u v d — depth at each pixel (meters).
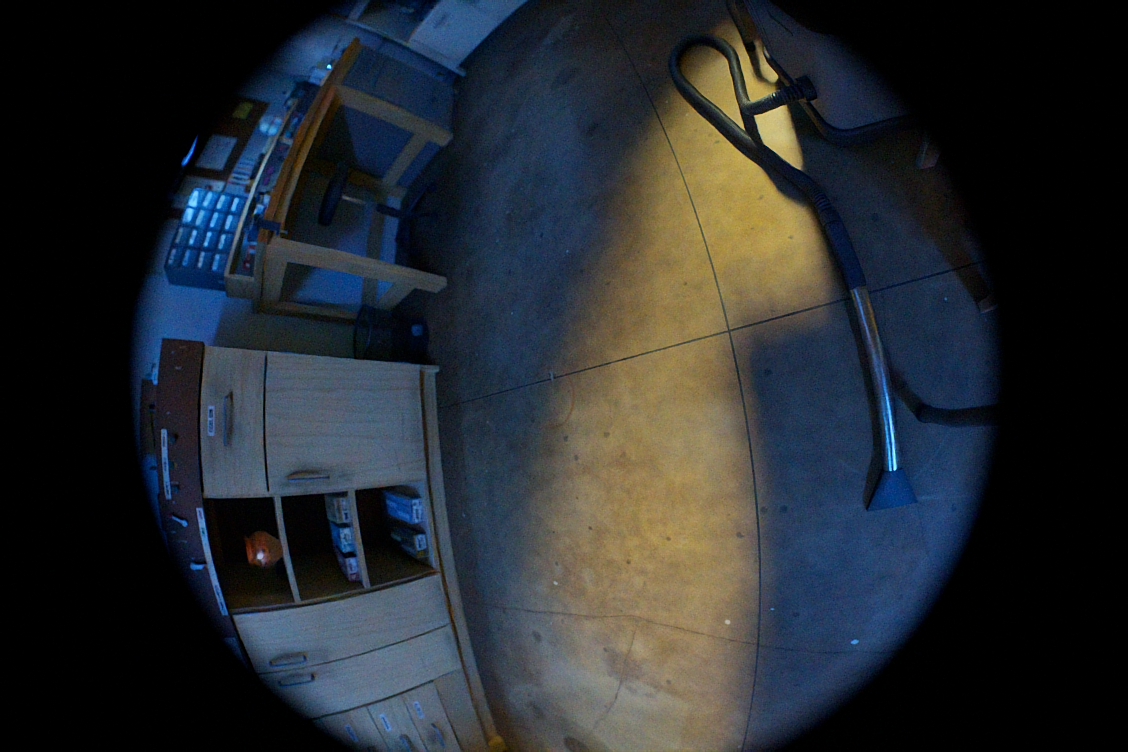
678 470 0.668
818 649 0.408
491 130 1.272
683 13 0.659
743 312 0.601
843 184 0.457
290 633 0.627
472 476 1.147
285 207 0.856
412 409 1.199
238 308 1.129
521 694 0.932
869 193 0.424
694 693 0.553
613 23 0.847
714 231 0.642
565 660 0.815
